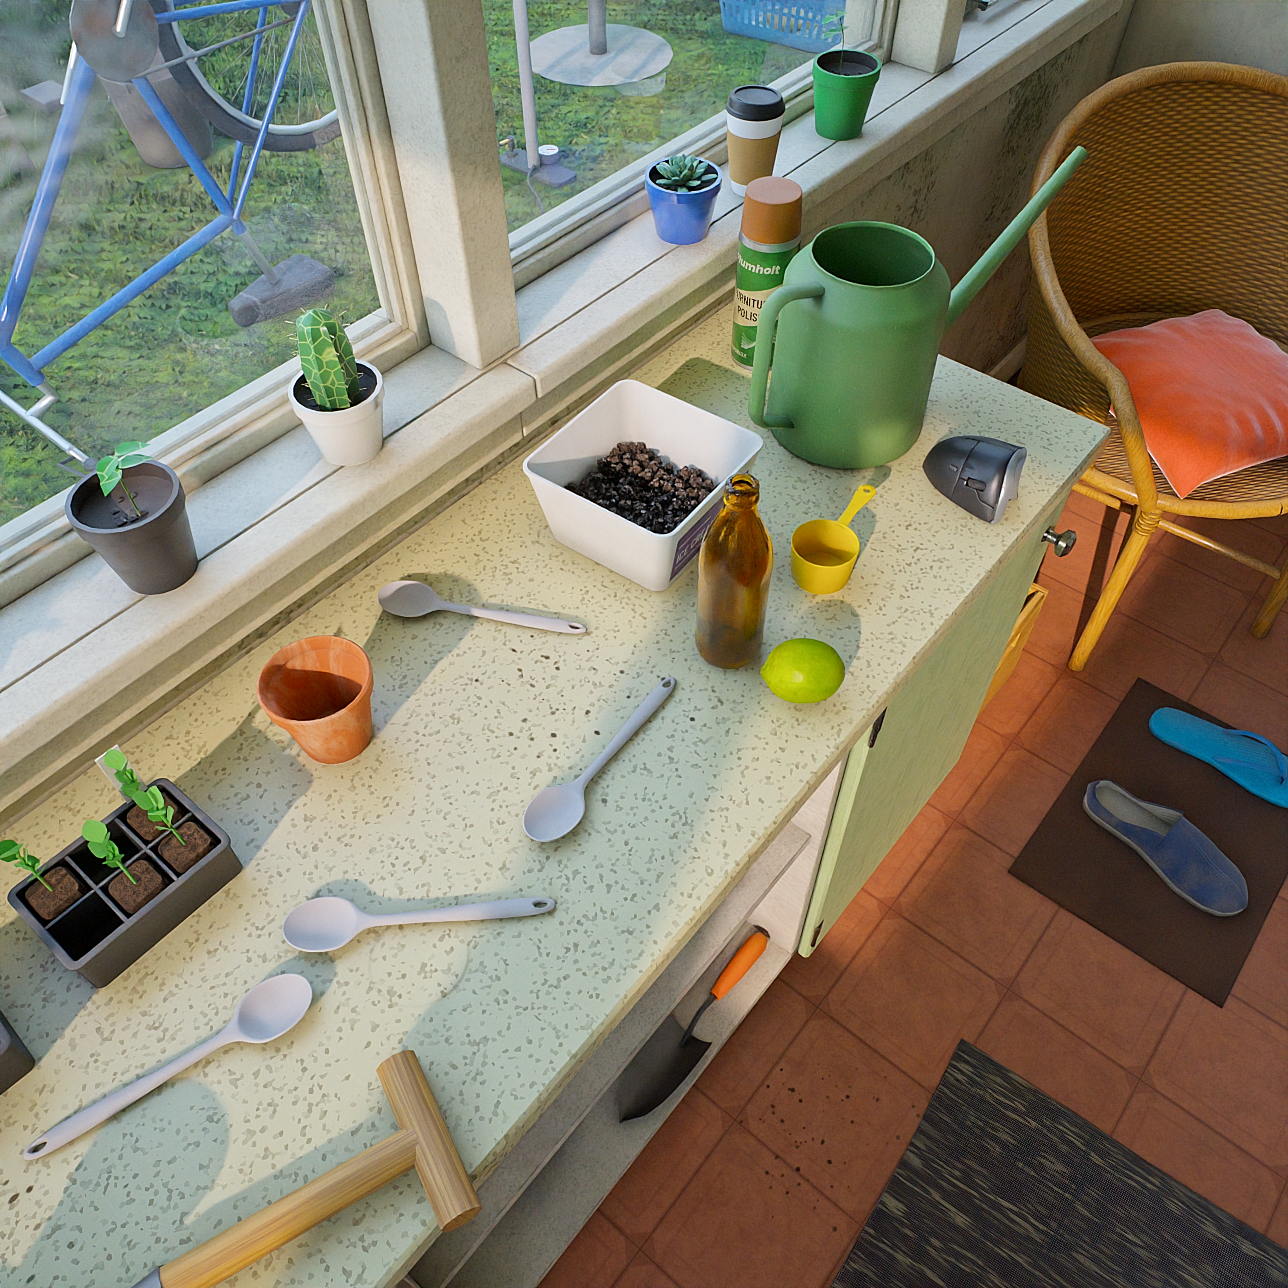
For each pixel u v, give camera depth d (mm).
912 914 1597
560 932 776
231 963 762
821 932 1429
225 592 835
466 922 781
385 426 960
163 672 863
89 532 760
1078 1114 1413
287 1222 633
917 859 1655
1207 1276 1287
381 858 815
